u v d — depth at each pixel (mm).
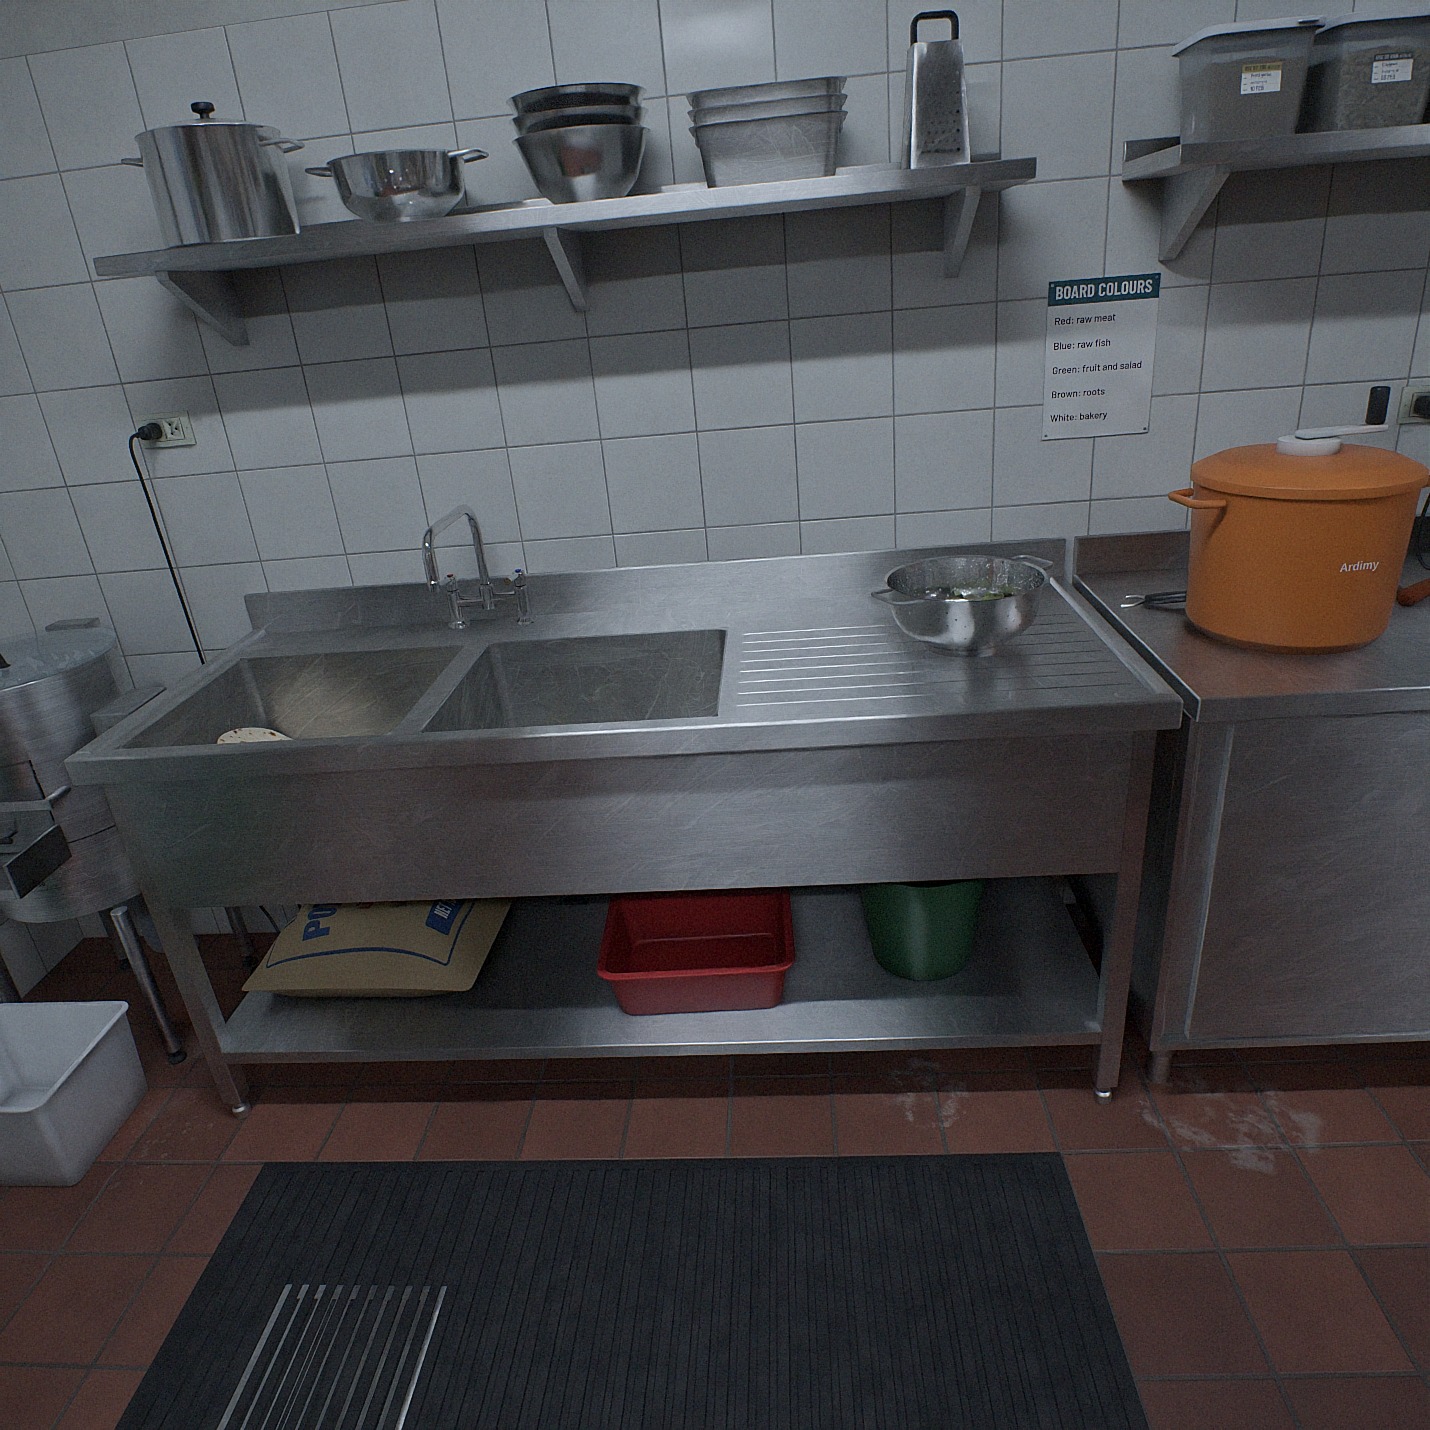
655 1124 1879
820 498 2037
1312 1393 1327
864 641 1824
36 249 1925
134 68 1786
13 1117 1765
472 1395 1426
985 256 1833
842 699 1584
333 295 1930
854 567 2067
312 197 1860
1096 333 1872
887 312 1883
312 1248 1680
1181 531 1996
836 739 1505
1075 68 1701
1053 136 1746
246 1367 1492
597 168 1602
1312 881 1585
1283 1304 1445
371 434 2038
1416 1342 1374
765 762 1564
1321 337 1852
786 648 1821
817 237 1837
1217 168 1553
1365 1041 1704
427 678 2049
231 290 1917
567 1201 1730
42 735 1878
